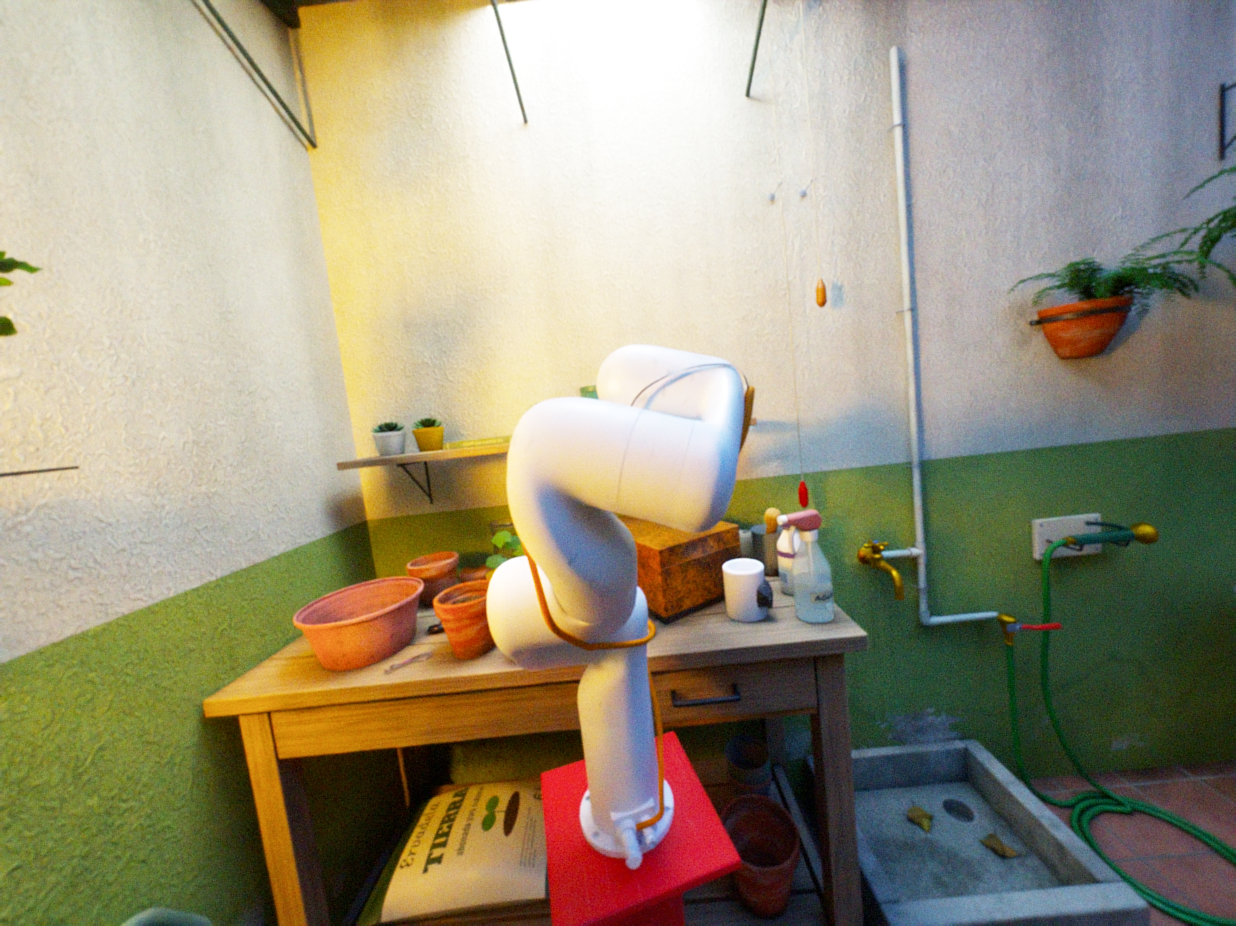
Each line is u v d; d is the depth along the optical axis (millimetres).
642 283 1243
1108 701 1341
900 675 1338
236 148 982
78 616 629
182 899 721
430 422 1165
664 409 391
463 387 1270
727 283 1241
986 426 1272
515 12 1184
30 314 612
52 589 604
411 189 1224
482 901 944
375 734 812
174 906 708
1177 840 1147
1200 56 1184
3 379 579
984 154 1208
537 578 376
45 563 600
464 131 1210
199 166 889
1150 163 1208
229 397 900
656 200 1223
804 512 818
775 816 980
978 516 1295
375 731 811
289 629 987
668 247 1234
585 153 1213
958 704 1345
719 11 1181
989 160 1210
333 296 1250
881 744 1357
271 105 1100
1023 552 1303
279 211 1089
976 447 1277
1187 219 1220
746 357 1259
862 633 760
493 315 1252
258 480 948
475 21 1186
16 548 574
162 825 704
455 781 1375
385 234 1235
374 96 1204
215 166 925
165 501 759
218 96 950
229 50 992
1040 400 1265
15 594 569
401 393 1273
